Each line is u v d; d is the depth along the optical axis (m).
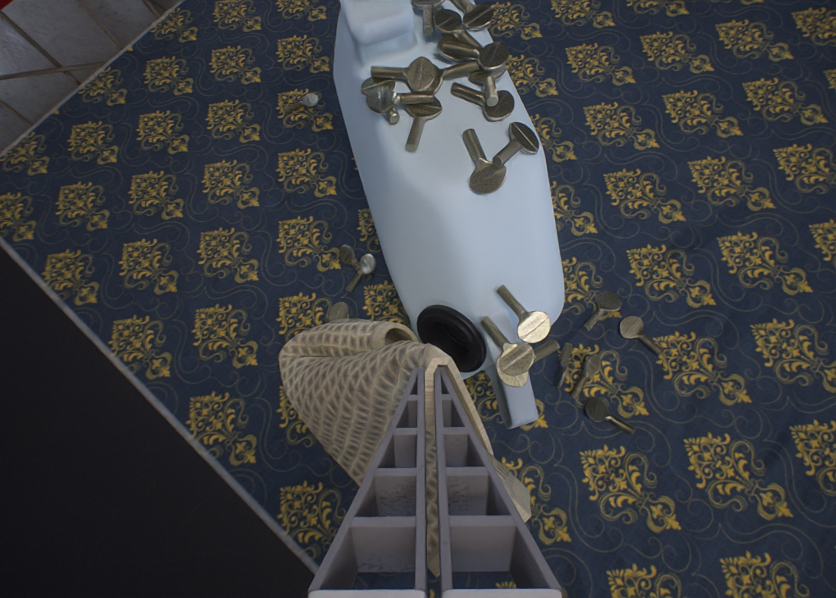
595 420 0.311
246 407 0.345
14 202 0.431
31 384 0.368
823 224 0.355
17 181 0.440
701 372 0.325
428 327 0.278
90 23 1.661
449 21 0.246
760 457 0.304
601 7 0.451
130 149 0.441
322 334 0.317
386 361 0.205
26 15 1.707
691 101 0.404
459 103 0.240
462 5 0.259
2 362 0.377
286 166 0.418
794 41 0.417
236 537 0.316
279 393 0.347
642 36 0.434
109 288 0.391
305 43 0.469
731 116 0.395
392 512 0.132
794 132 0.385
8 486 0.341
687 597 0.281
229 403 0.347
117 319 0.380
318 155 0.419
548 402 0.327
